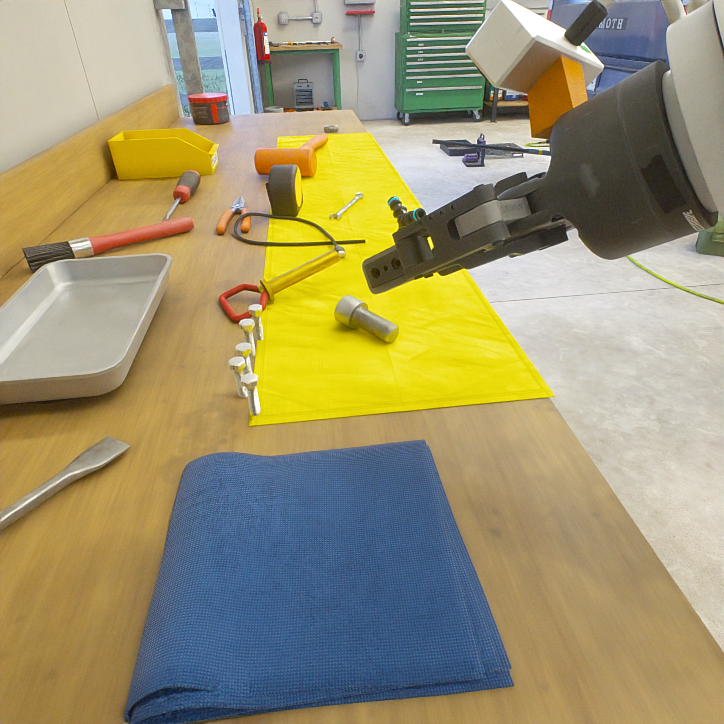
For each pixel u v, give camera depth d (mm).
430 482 337
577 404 1803
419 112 6808
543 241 255
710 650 252
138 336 467
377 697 237
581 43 251
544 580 285
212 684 229
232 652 245
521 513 324
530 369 452
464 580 280
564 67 232
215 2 4207
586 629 262
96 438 392
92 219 832
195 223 803
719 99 173
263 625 259
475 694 239
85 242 680
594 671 246
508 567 293
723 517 1390
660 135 194
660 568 290
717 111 174
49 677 249
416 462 353
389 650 249
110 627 269
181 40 1708
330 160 1129
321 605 268
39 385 401
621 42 3048
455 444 377
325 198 894
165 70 1688
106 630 268
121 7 1299
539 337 2178
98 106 1093
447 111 6843
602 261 2818
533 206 233
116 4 1264
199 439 388
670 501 1439
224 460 348
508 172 4425
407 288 592
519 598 277
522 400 418
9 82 761
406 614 263
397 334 494
